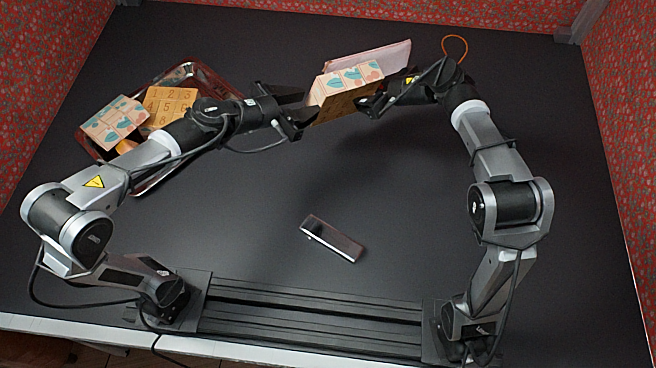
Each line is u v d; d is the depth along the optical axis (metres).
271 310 0.942
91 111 1.211
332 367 0.889
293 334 0.879
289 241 1.021
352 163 1.129
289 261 0.997
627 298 0.957
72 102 1.227
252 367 1.663
